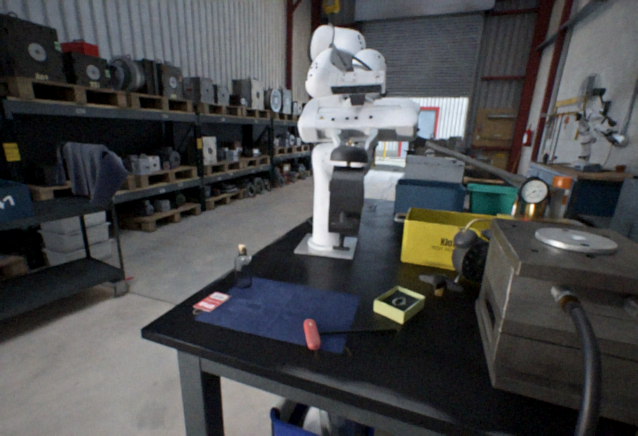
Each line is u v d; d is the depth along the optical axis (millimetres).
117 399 1505
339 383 479
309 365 514
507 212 1371
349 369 508
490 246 621
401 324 632
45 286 2111
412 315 660
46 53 2737
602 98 4394
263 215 4752
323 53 678
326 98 566
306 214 4879
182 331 589
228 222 4354
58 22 3371
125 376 1643
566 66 6059
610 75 4433
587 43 5298
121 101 3336
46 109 2730
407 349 559
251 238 3758
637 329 419
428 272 871
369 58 606
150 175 3787
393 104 540
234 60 6243
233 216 4651
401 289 726
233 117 5243
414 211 1057
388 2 8442
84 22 3606
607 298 421
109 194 2094
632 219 2781
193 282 2658
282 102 6964
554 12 7352
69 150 2299
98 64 3152
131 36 4192
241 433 1356
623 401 436
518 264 428
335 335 591
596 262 426
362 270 872
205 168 4766
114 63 3511
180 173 4566
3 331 1969
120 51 4037
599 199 3481
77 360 1744
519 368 483
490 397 462
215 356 539
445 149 894
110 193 2094
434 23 8525
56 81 2831
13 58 2530
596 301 426
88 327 2027
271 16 7323
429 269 890
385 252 1006
